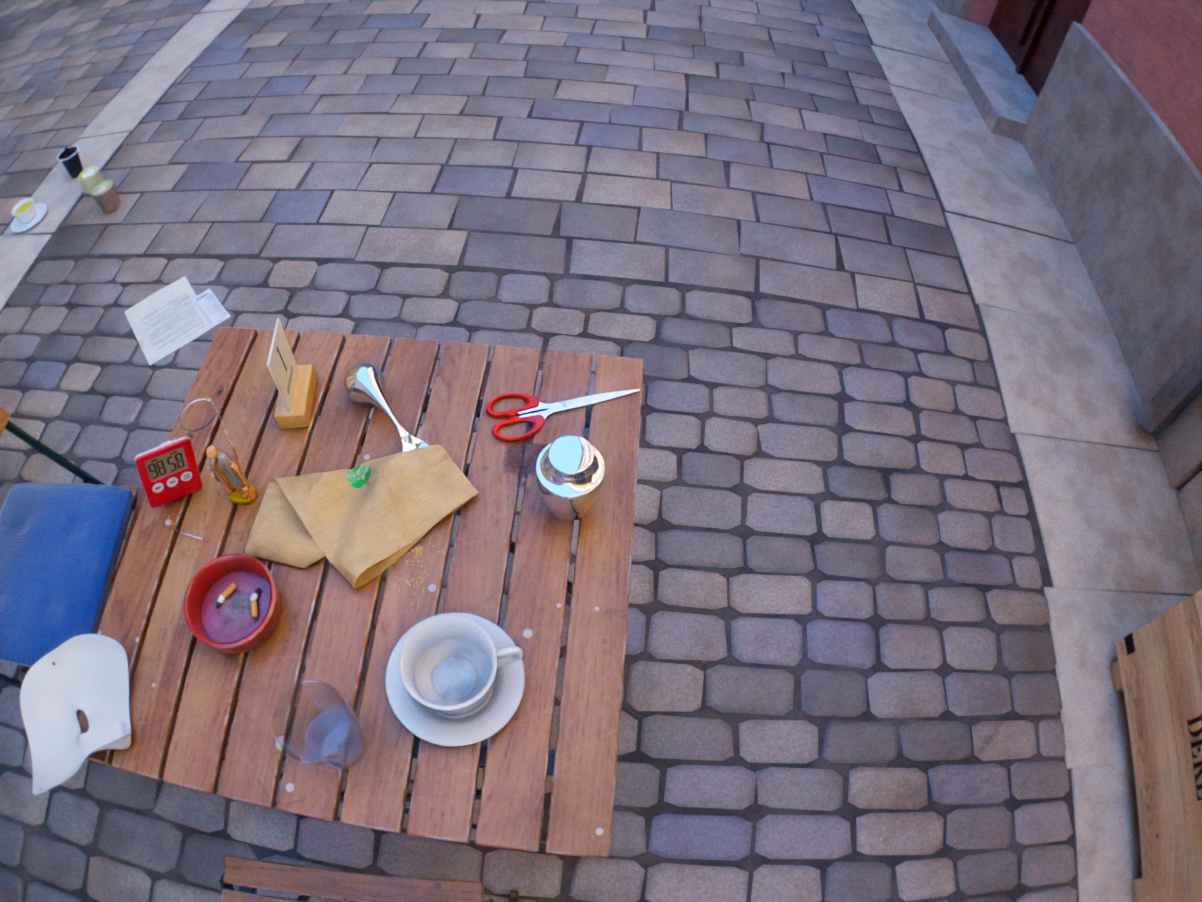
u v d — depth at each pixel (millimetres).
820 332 1999
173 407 1741
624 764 1375
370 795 660
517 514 1652
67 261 2029
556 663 744
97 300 1934
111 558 993
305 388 871
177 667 707
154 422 1715
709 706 1448
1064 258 2301
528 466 864
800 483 1727
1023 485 1774
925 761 1396
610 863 1271
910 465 1777
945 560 1647
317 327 1902
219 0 3115
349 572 758
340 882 820
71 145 2408
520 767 686
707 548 1626
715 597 1569
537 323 1943
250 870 813
